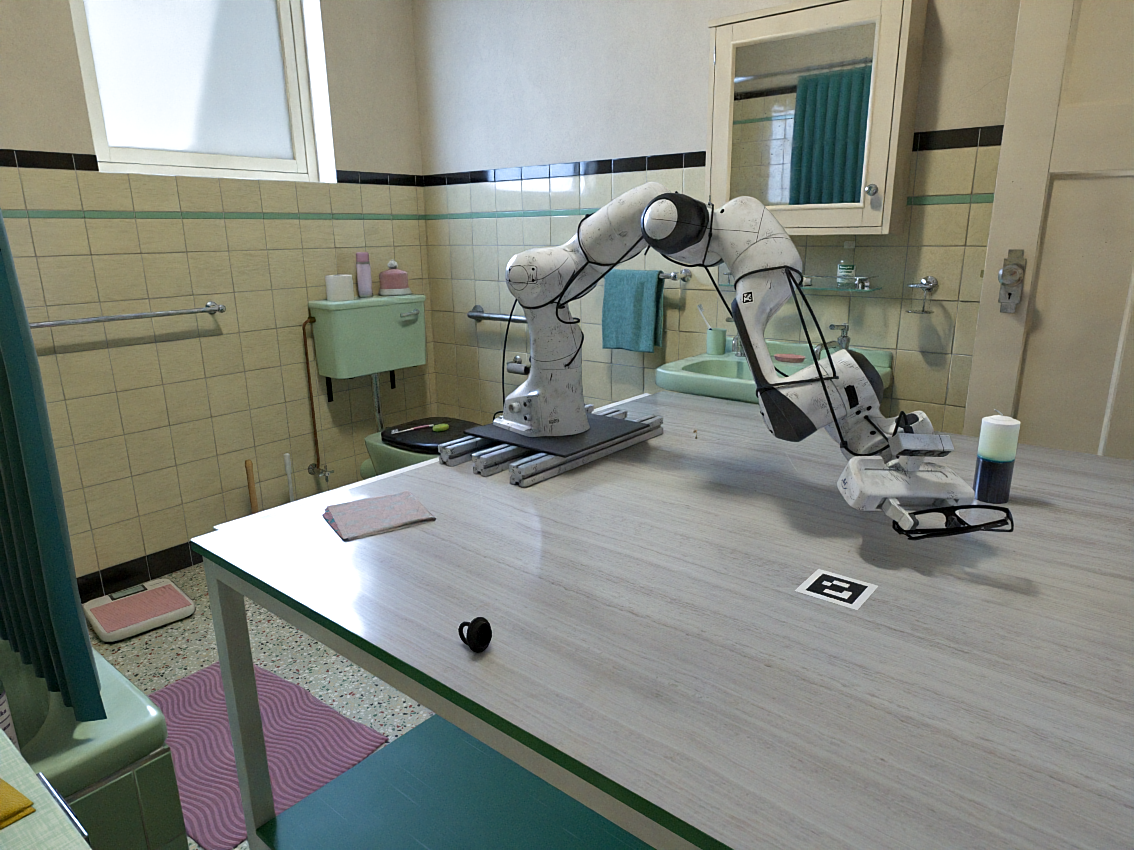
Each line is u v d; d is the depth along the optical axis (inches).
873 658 31.97
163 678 83.04
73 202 91.98
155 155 103.47
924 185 82.38
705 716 28.31
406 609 36.66
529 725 27.93
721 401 80.07
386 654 33.07
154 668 84.99
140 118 101.97
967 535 44.55
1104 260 67.75
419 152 132.43
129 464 102.04
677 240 48.30
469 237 129.20
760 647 32.93
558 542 44.32
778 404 43.94
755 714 28.39
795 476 55.55
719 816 23.48
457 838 49.26
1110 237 67.11
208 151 109.70
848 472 41.40
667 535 45.13
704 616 35.63
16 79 85.92
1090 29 64.75
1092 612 35.52
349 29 117.97
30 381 37.04
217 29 108.04
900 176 80.44
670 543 43.97
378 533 45.88
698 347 105.02
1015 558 41.39
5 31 84.45
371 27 120.98
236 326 110.78
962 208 80.52
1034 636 33.52
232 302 109.73
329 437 126.64
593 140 109.02
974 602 36.61
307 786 66.22
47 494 38.66
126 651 88.55
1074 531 44.93
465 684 30.51
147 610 94.62
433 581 39.57
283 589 38.90
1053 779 24.86
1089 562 40.78
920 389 87.31
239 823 62.16
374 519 47.81
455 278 133.68
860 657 32.06
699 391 85.26
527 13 111.57
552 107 112.40
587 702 29.24
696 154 98.84
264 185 110.75
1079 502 49.60
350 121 120.67
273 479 119.58
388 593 38.32
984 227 79.59
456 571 40.71
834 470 56.81
